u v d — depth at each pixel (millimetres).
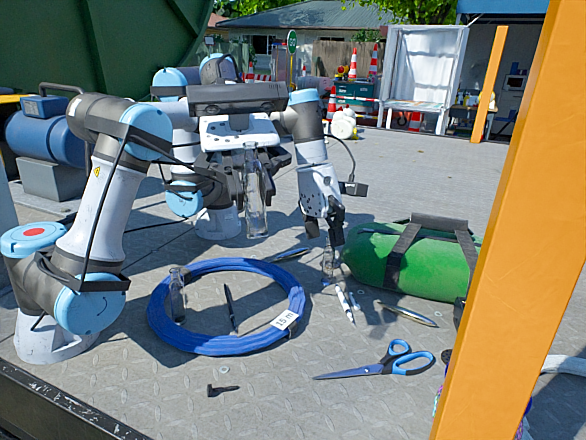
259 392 588
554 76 200
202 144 489
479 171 1747
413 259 800
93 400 565
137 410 552
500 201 240
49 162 1187
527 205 227
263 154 498
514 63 7179
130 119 493
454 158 1946
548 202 221
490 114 5547
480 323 265
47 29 1721
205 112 473
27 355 617
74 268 507
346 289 849
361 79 7709
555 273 233
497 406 282
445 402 301
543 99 205
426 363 656
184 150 858
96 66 1955
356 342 697
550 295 239
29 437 854
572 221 220
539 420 563
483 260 258
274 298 808
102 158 512
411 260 800
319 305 792
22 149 1188
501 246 241
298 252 966
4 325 704
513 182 225
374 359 660
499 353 267
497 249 243
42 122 1139
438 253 805
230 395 581
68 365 623
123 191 528
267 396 582
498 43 2089
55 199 1203
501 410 281
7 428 894
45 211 1154
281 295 819
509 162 240
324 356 662
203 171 486
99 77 1979
